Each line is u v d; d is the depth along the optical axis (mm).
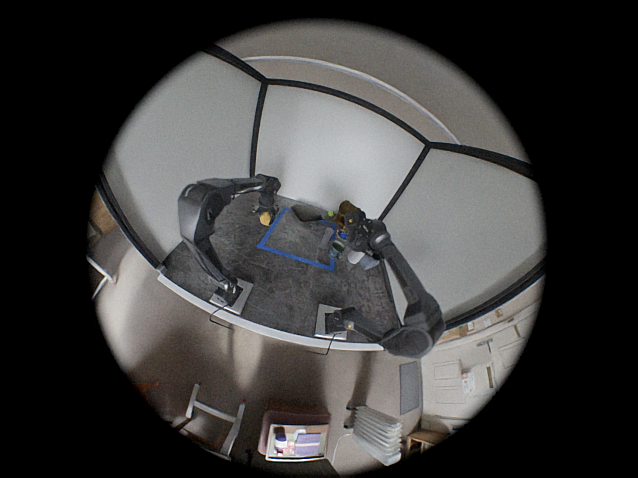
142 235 248
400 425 281
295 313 491
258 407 528
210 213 185
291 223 890
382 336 232
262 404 558
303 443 248
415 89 451
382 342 227
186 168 371
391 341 203
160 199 298
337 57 405
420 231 644
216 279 281
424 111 296
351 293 645
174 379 369
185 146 304
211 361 657
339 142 754
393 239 899
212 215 193
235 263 548
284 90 494
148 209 252
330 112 603
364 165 846
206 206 170
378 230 272
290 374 825
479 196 281
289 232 819
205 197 162
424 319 144
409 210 782
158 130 146
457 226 398
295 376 823
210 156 481
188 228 170
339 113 600
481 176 257
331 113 607
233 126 505
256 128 680
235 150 650
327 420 417
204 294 399
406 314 181
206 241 215
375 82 269
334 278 680
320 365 950
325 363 974
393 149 707
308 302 543
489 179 219
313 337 442
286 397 662
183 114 197
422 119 730
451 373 617
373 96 716
